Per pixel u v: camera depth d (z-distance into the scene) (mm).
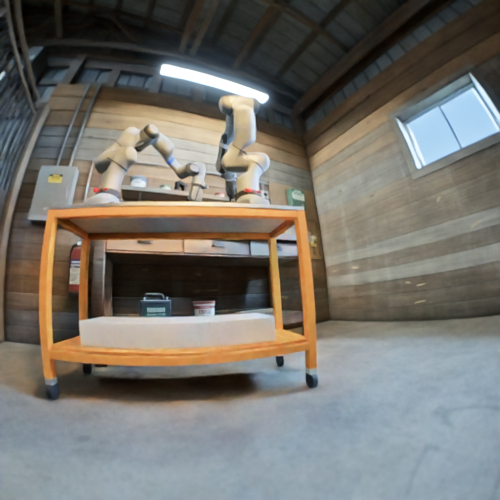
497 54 623
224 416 608
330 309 2632
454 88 1186
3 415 323
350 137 2379
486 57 732
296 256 1833
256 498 254
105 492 219
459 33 852
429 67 1292
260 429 520
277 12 2052
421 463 229
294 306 2412
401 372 720
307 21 1880
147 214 783
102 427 460
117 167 929
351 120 2336
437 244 1502
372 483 232
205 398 751
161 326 770
